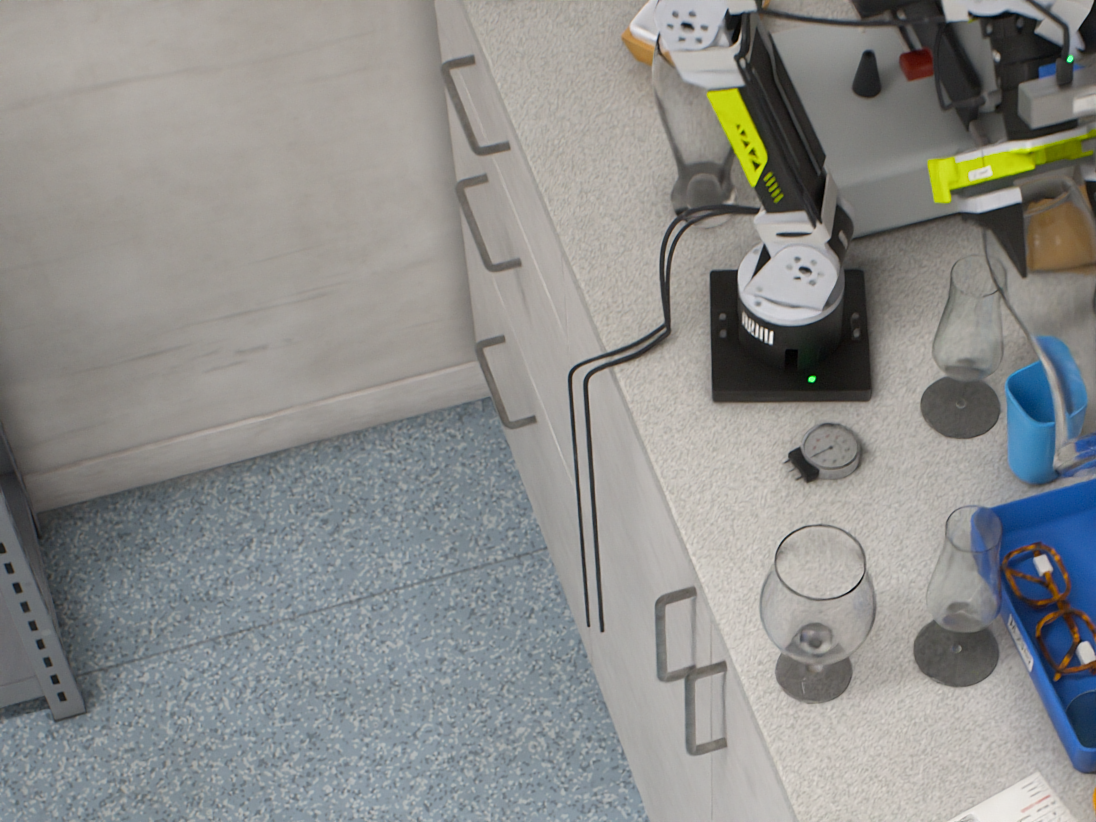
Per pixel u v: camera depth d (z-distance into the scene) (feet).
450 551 10.644
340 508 10.735
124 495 10.721
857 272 7.526
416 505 10.761
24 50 8.720
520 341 9.393
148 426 10.494
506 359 9.903
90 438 10.428
